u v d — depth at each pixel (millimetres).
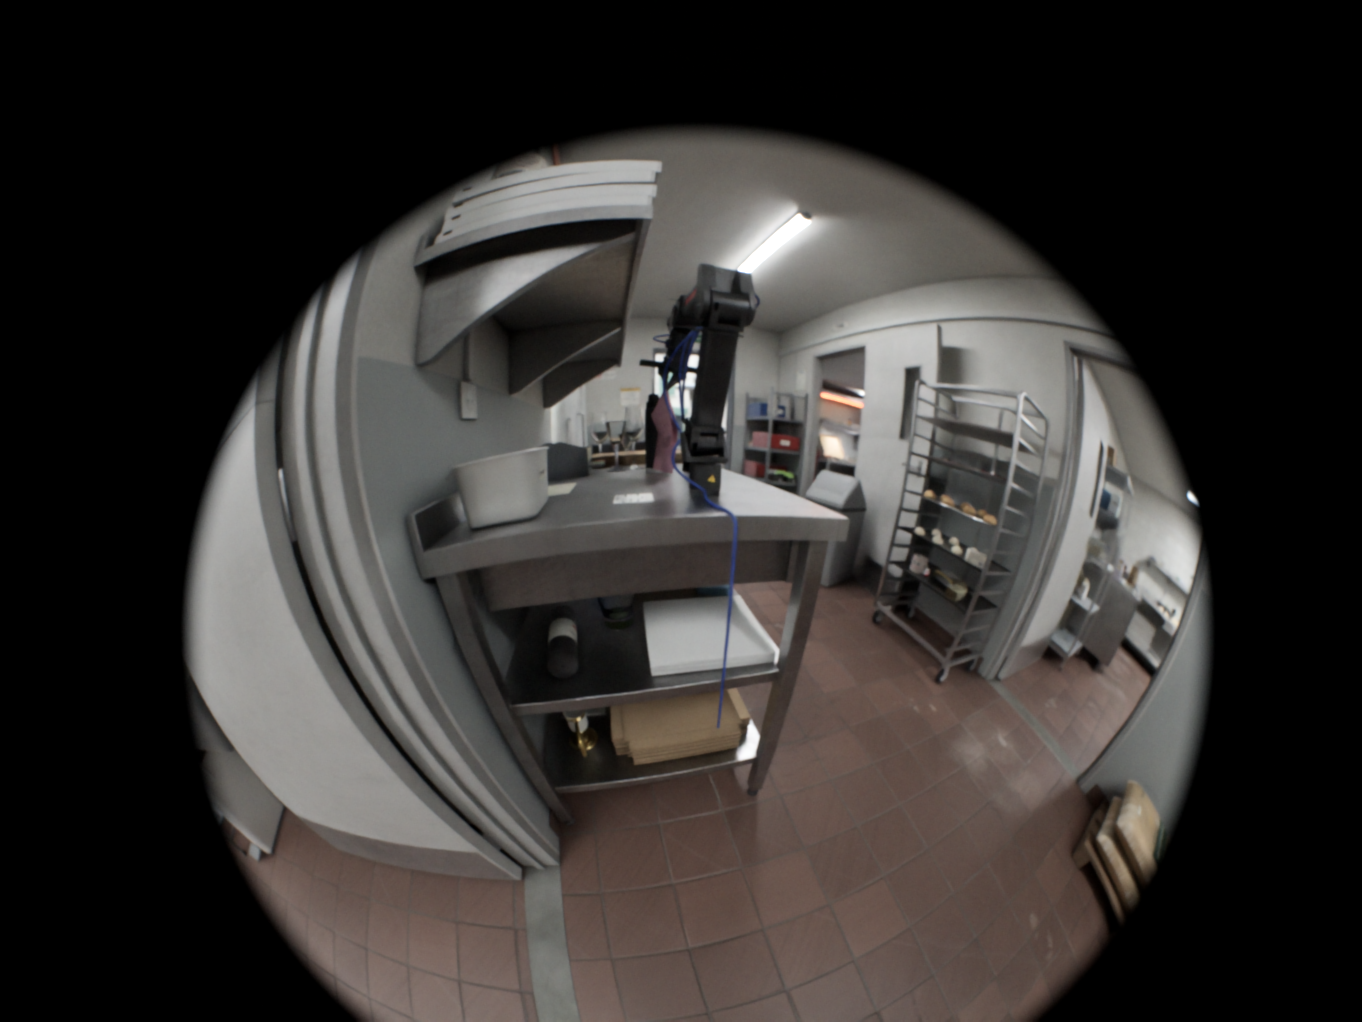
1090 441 586
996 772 956
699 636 760
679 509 471
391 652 302
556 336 621
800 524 484
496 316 432
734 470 3719
